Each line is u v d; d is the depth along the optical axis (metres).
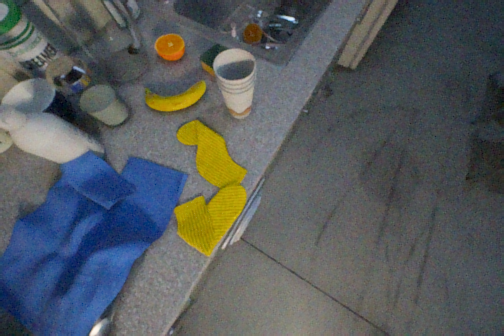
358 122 1.461
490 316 1.040
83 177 0.354
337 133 1.430
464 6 1.903
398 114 1.482
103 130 0.413
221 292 1.089
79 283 0.281
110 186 0.354
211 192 0.364
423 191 1.276
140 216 0.347
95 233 0.328
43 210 0.352
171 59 0.458
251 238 1.186
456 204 1.245
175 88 0.450
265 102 0.434
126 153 0.394
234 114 0.404
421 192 1.274
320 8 0.536
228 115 0.423
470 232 1.186
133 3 0.500
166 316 0.298
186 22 0.523
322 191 1.282
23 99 0.383
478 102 1.513
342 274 1.115
